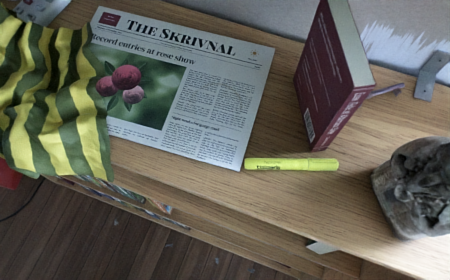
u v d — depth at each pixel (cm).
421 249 43.1
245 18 56.3
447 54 47.6
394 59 52.4
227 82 51.1
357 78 31.9
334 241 43.5
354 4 46.2
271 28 56.1
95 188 103.6
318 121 42.7
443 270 42.2
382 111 49.9
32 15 53.6
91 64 50.1
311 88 43.8
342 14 34.5
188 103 49.9
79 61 49.6
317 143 44.6
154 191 74.5
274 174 46.7
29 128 45.1
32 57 49.9
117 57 52.8
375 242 43.4
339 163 47.2
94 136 47.0
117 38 54.1
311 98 44.3
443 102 50.3
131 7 57.1
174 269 131.0
